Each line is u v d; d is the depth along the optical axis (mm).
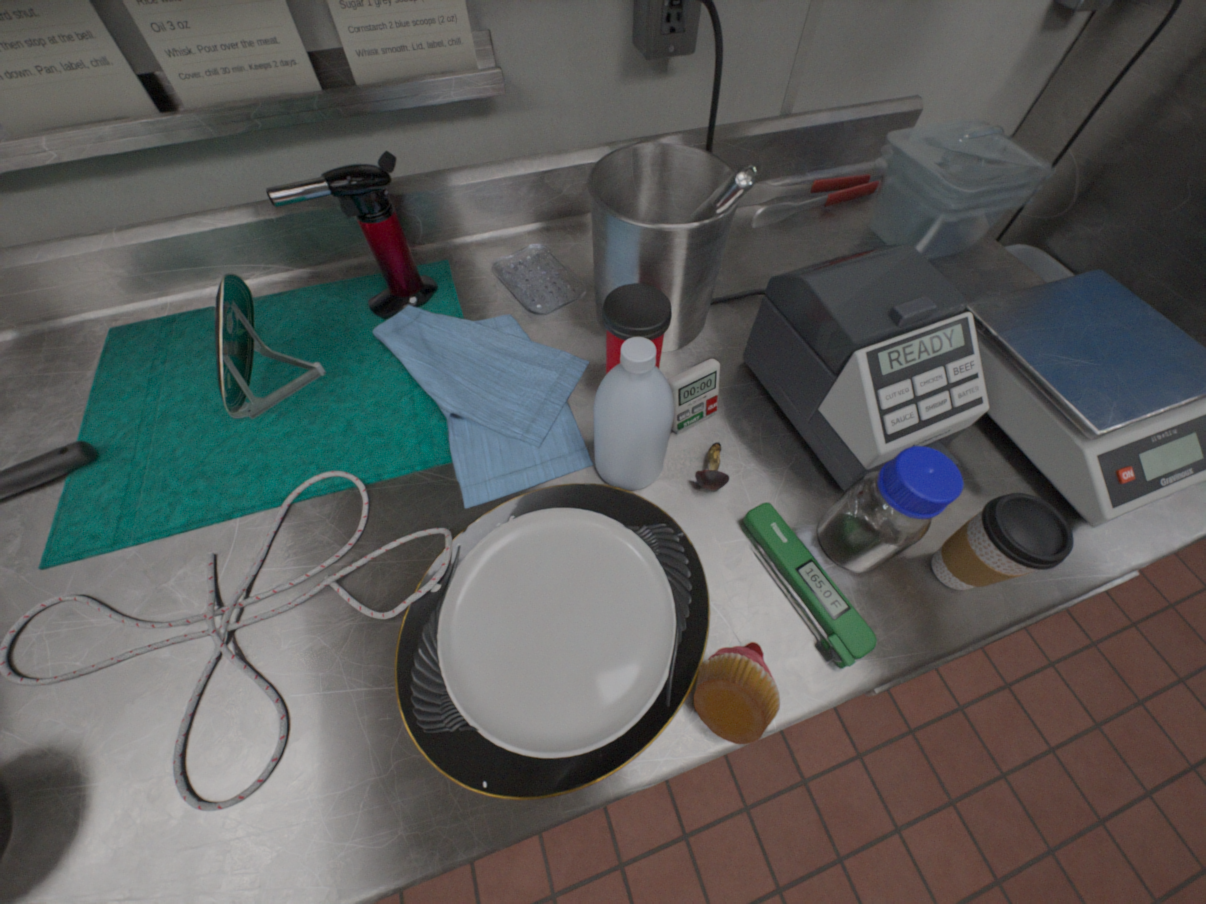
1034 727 1169
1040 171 930
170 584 451
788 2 639
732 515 498
